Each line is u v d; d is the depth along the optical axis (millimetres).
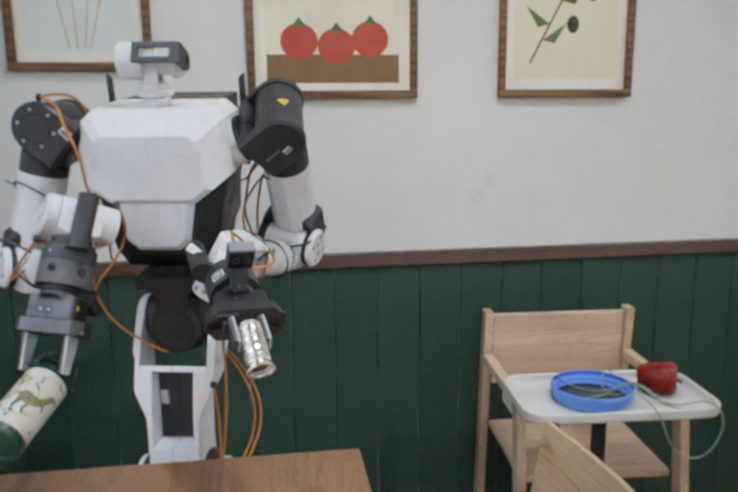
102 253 1920
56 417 1974
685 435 1693
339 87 1928
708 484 2334
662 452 2286
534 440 1898
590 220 2112
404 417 2129
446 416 2150
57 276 1194
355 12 1898
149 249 1385
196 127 1297
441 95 1978
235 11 1857
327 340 2049
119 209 1298
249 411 2053
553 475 1370
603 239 2130
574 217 2103
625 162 2095
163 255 1390
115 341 1959
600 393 1660
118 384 1982
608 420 1530
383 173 1994
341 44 1908
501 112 2012
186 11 1839
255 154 1351
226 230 1453
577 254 2103
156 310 1450
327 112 1940
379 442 2132
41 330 1187
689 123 2102
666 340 2213
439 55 1956
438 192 2028
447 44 1954
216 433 2051
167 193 1325
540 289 2118
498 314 1952
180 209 1345
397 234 2033
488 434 2181
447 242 2059
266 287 1994
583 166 2078
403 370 2101
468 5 1943
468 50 1966
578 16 1989
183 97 1460
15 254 1400
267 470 1335
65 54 1811
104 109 1327
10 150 1838
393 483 2164
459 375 2135
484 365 1976
